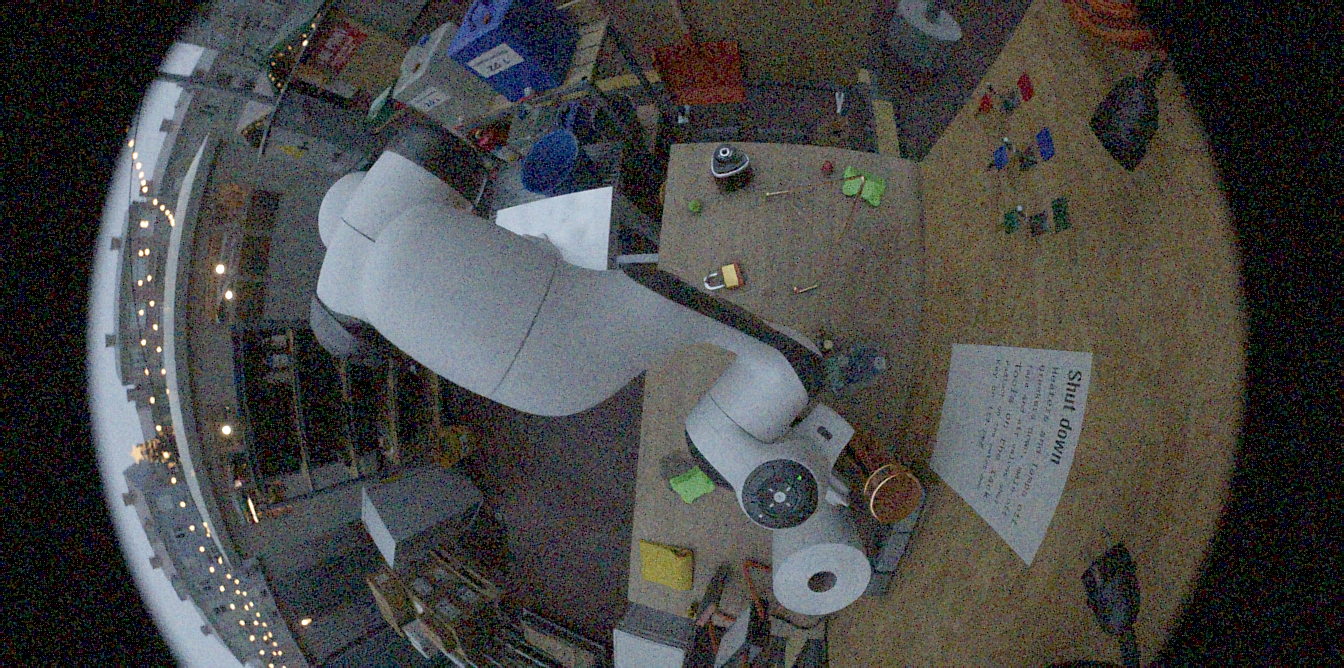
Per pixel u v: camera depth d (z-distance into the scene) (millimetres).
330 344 164
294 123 614
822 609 353
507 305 162
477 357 161
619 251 1686
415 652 2492
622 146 1229
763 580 653
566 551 1912
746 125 1442
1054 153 133
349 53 580
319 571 1954
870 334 572
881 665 303
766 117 1407
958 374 379
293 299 1619
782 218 614
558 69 806
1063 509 121
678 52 988
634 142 1259
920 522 383
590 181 1192
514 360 172
